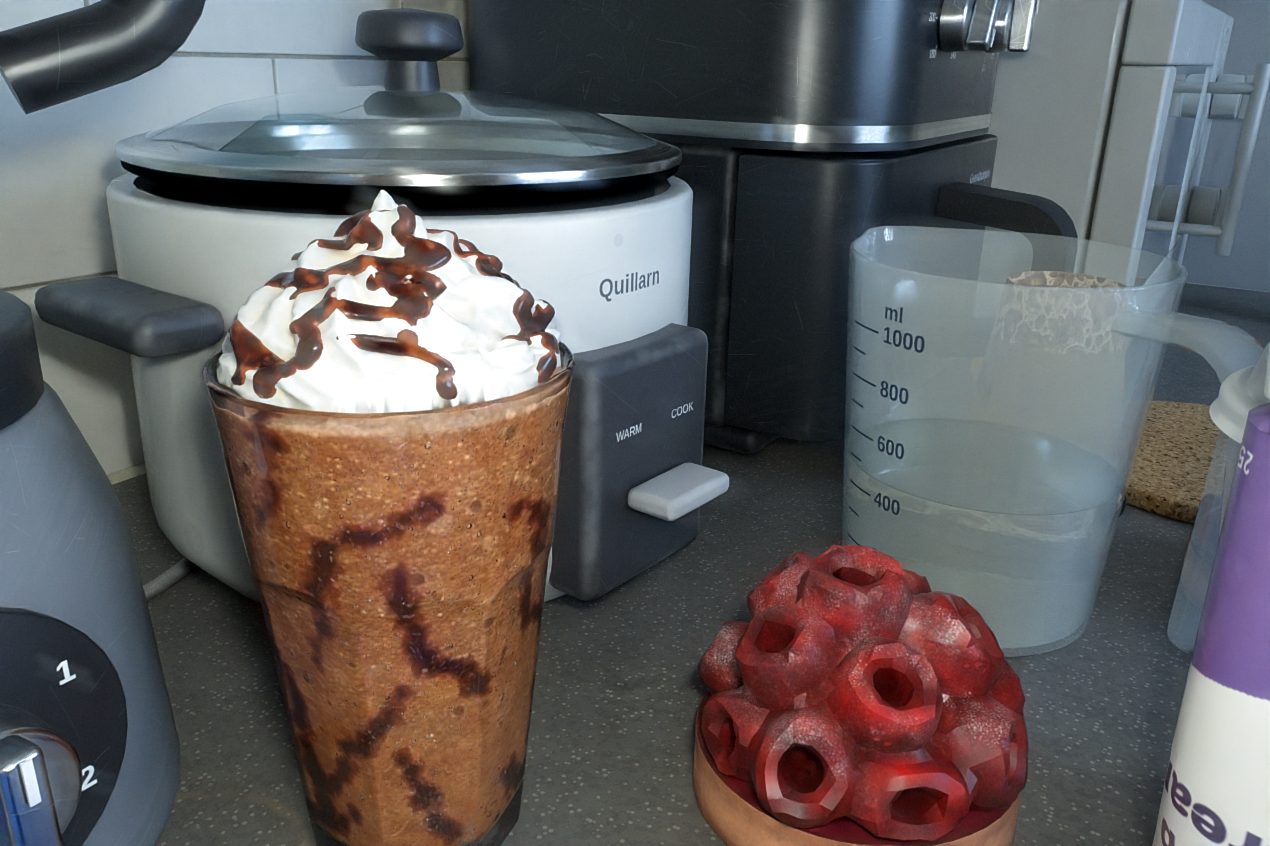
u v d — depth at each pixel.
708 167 0.525
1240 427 0.250
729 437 0.564
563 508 0.361
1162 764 0.340
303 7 0.575
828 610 0.286
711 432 0.570
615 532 0.368
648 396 0.365
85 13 0.247
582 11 0.537
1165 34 0.646
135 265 0.352
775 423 0.542
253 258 0.321
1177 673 0.390
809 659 0.281
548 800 0.315
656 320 0.382
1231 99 0.947
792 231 0.508
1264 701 0.192
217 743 0.337
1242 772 0.198
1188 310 0.963
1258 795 0.197
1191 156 0.905
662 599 0.431
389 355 0.225
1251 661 0.193
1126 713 0.365
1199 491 0.530
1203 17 0.753
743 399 0.548
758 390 0.542
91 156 0.491
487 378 0.233
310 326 0.221
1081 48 0.672
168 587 0.429
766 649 0.298
